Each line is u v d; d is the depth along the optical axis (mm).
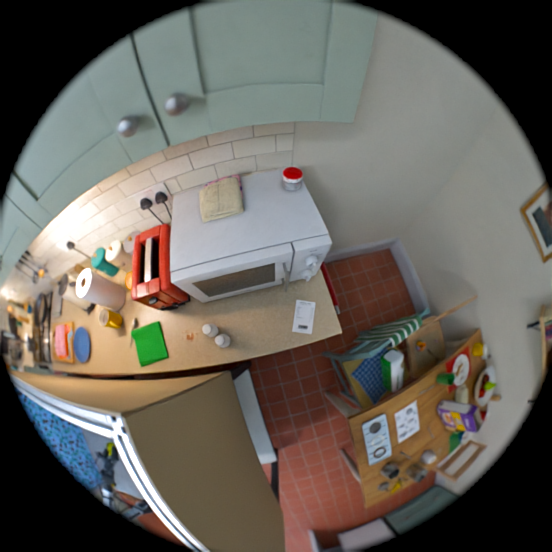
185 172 552
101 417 127
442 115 388
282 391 1347
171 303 629
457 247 963
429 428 574
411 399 662
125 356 591
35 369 555
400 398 671
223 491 218
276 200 538
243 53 112
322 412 1272
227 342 597
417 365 986
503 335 560
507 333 525
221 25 61
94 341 598
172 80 116
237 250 476
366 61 121
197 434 281
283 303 691
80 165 146
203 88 150
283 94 183
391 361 817
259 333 651
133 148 184
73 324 605
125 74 71
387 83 318
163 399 245
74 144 111
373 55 220
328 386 1357
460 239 917
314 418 1254
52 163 100
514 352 429
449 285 1110
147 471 107
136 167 441
